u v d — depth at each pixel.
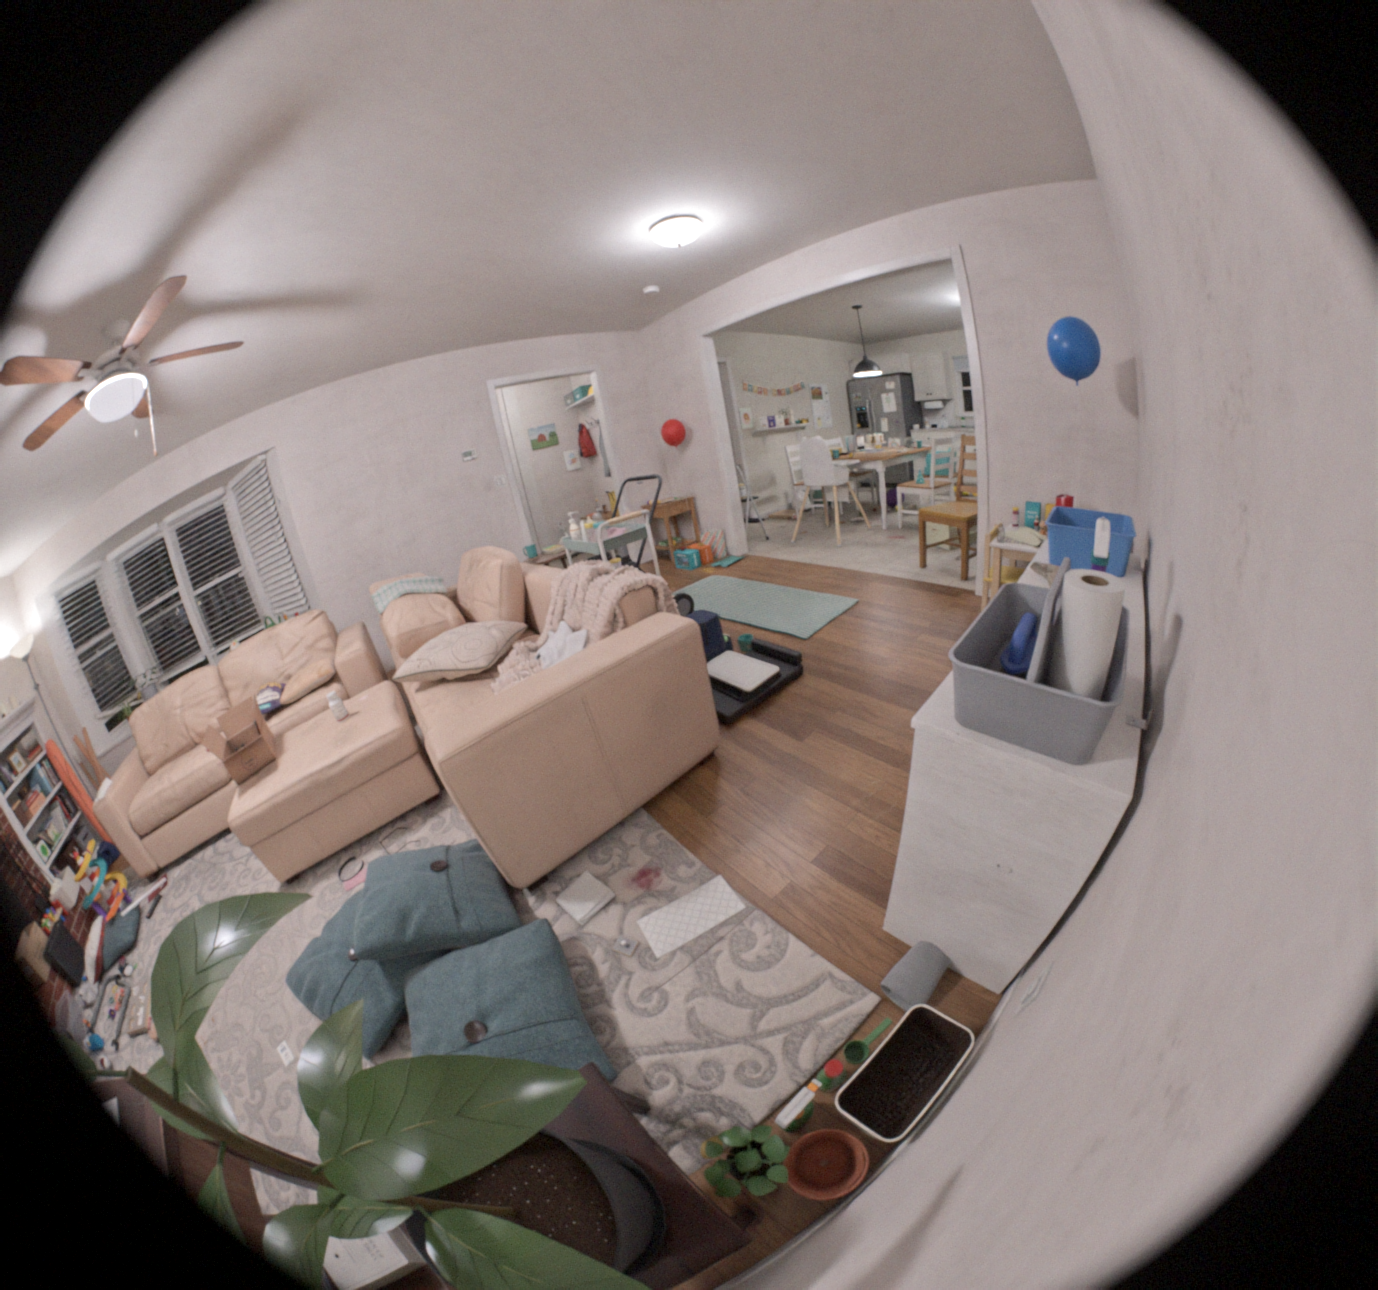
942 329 5.125
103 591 1.398
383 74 0.314
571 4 0.313
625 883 1.196
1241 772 0.135
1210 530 0.292
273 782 1.139
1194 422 0.343
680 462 4.376
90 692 1.214
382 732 1.425
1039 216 1.237
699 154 1.195
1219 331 0.175
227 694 1.737
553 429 5.460
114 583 1.540
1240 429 0.176
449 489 3.256
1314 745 0.063
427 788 1.581
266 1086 0.360
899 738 1.574
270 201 0.510
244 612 2.612
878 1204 0.215
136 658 1.794
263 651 1.880
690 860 1.248
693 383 3.758
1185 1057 0.051
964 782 0.604
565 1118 0.393
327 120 0.359
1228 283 0.119
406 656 1.973
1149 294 0.532
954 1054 0.522
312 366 1.931
